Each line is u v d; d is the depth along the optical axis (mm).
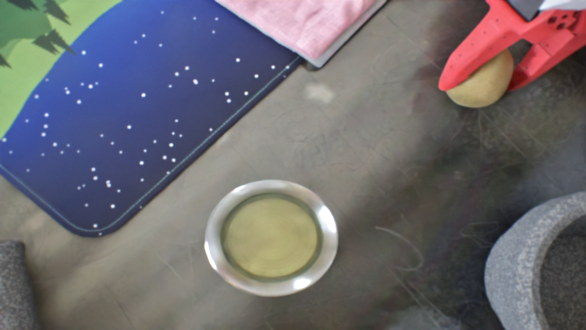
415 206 358
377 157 364
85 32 375
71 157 357
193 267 346
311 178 360
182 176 358
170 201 354
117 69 370
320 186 359
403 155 365
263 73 372
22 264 327
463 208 358
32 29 375
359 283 347
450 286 347
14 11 377
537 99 375
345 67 377
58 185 353
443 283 348
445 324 343
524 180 363
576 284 328
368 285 346
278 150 363
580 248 333
